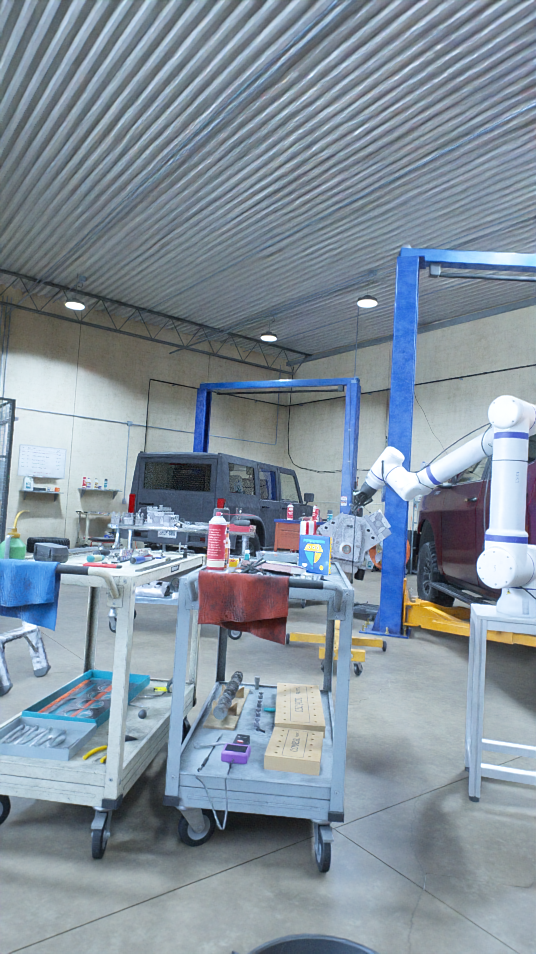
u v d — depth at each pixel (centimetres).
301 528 247.3
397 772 252.7
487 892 174.3
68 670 373.5
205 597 174.3
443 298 1078.7
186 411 1399.3
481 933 156.7
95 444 1264.1
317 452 1471.2
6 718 287.3
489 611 245.2
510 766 266.0
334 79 551.2
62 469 1220.4
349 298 1106.4
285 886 171.4
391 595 548.8
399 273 567.0
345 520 416.4
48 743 197.9
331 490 1420.0
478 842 201.2
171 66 547.1
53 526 1209.4
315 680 384.1
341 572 233.4
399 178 713.4
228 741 212.2
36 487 1175.7
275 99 589.2
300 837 197.7
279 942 131.9
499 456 232.5
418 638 539.1
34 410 1186.6
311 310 1186.4
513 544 226.4
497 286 1009.3
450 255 573.5
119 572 199.8
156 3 484.4
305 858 185.9
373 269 972.2
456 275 577.8
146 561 240.4
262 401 1526.8
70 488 1231.0
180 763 191.8
